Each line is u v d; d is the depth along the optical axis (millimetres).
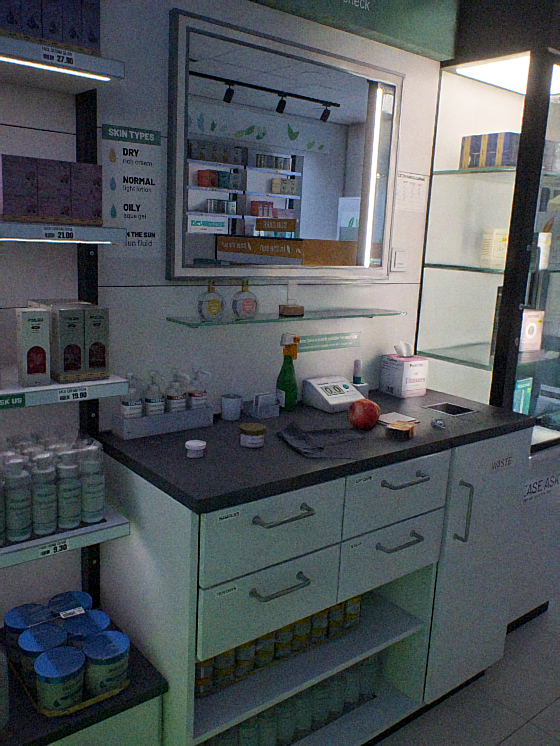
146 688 1396
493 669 2265
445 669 1954
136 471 1455
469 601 1966
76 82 1321
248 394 1915
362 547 1601
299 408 1961
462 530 1868
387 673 2023
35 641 1387
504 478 1959
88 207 1294
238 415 1804
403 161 2135
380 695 1962
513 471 1984
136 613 1522
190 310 1739
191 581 1315
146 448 1538
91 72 1228
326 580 1541
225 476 1387
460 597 1930
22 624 1442
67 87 1374
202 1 1596
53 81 1323
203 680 1525
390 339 2259
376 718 1867
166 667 1426
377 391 2231
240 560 1359
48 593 1636
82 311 1311
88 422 1569
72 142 1466
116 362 1634
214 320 1792
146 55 1535
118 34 1485
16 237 1186
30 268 1461
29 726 1275
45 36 1190
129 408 1593
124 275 1604
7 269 1431
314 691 1798
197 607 1378
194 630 1344
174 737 1426
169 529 1359
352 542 1574
